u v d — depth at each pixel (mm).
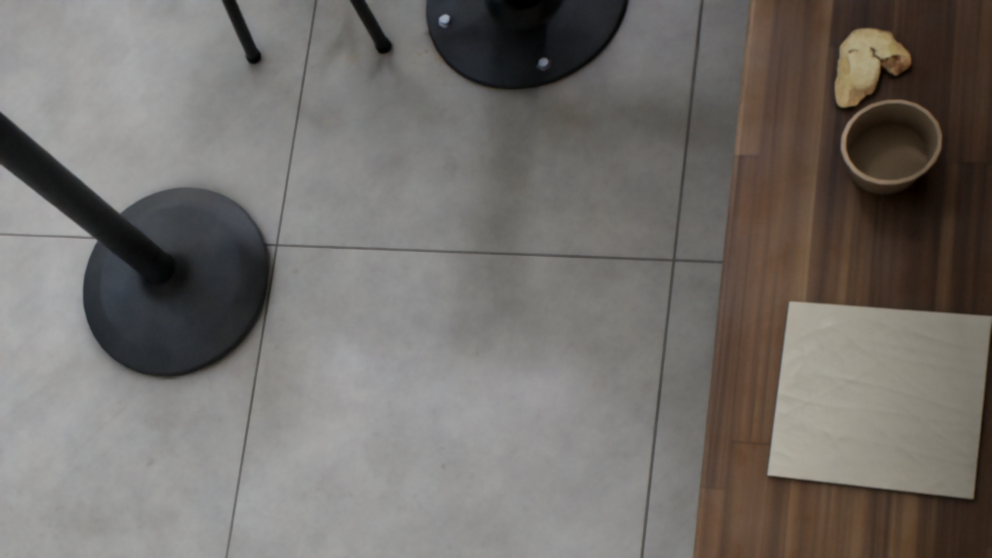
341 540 1945
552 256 1937
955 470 863
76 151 2231
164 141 2182
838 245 918
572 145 1963
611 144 1945
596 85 1971
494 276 1958
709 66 1924
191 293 2061
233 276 2055
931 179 908
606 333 1888
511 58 2010
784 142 944
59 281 2188
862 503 878
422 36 2076
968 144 905
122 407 2103
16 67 2306
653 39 1959
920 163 904
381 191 2043
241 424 2034
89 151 2223
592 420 1869
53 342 2167
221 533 2006
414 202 2022
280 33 2157
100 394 2120
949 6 929
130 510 2061
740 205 944
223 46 2185
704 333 1846
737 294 932
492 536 1878
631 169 1927
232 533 2001
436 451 1929
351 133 2079
